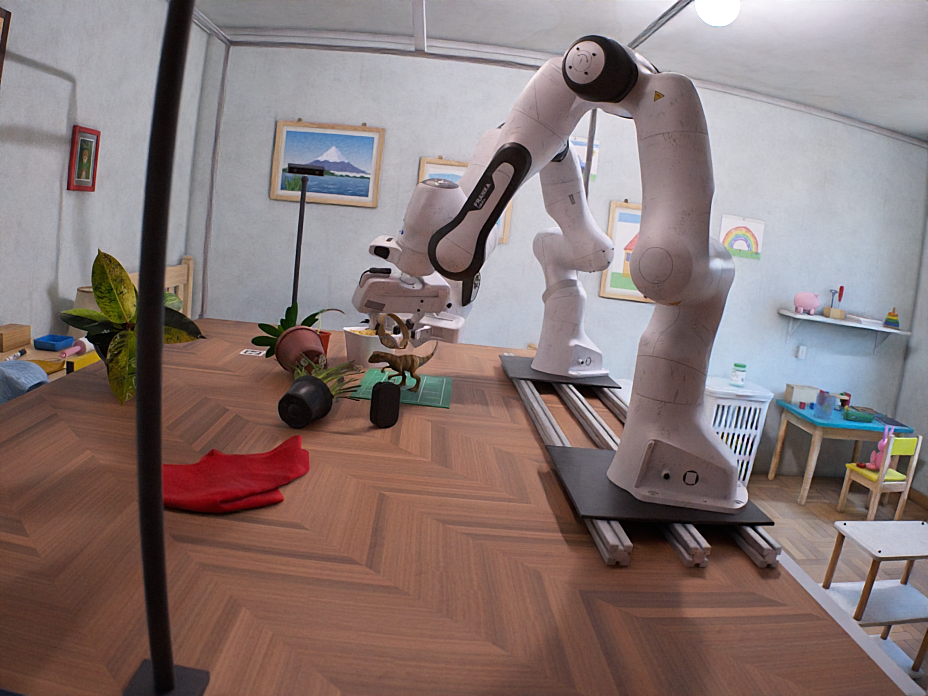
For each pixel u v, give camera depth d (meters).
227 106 3.461
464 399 1.545
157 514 0.435
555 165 1.626
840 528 1.877
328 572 0.713
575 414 1.498
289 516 0.839
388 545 0.795
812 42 2.454
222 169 3.524
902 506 3.119
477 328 3.723
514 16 2.887
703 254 0.862
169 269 3.260
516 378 1.679
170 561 0.680
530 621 0.658
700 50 2.942
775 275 3.709
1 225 1.835
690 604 0.710
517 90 3.491
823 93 3.172
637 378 0.972
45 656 0.476
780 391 3.839
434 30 3.253
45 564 0.617
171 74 0.380
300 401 1.177
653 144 0.913
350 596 0.669
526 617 0.665
